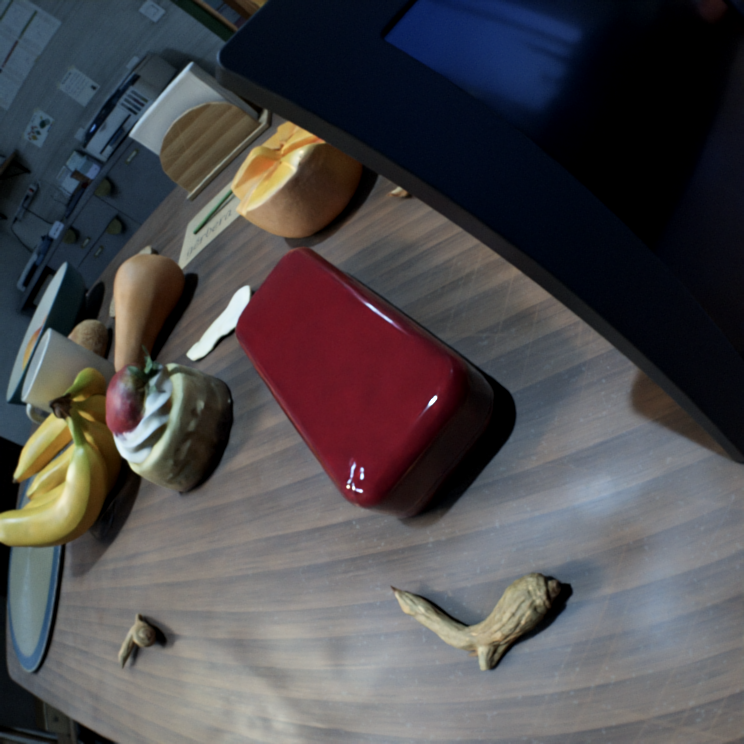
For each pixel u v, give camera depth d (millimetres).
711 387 102
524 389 180
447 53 78
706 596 110
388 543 190
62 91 1686
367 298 204
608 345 165
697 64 103
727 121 108
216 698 211
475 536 169
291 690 186
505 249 84
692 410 105
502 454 176
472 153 78
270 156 302
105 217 1871
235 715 198
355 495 167
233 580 237
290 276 247
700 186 102
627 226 91
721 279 105
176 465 270
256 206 284
